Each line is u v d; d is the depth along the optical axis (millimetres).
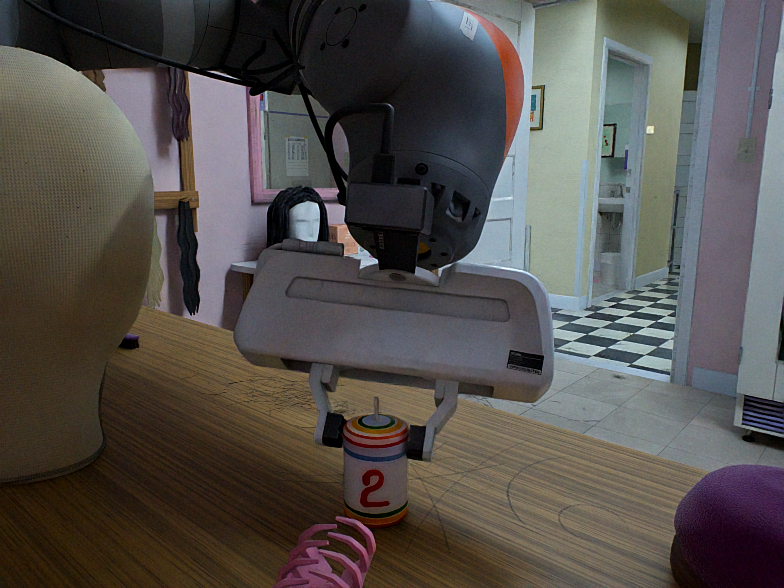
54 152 367
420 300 380
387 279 383
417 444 348
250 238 2393
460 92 398
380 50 383
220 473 424
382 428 354
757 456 2367
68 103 379
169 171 2102
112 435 485
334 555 260
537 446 466
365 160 401
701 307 3057
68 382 414
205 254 2250
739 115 2831
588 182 4734
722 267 2968
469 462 440
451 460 443
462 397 2981
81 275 390
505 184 3471
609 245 6806
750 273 2334
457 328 367
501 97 420
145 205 425
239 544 343
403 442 355
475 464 437
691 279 3053
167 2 608
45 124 366
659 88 5656
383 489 352
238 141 2296
